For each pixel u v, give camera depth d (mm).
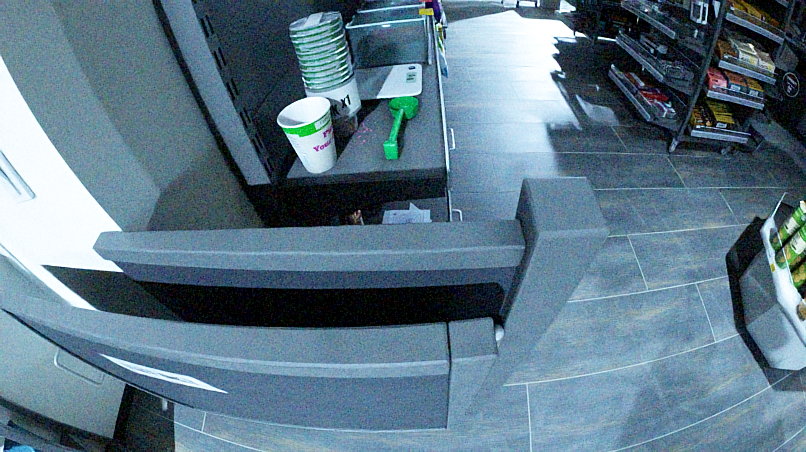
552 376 962
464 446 853
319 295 280
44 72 144
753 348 770
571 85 2223
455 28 3306
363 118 647
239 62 422
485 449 836
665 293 1065
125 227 269
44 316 219
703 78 1189
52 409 540
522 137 1823
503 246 203
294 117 522
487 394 588
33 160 181
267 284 273
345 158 565
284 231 233
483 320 197
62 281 472
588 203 185
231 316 353
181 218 367
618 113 1934
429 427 791
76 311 224
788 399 538
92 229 270
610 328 1030
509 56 2646
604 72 2378
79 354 436
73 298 571
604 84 2225
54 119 167
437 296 269
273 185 515
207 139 422
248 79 452
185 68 341
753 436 535
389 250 211
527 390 947
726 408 670
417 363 184
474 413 898
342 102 541
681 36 1064
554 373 967
